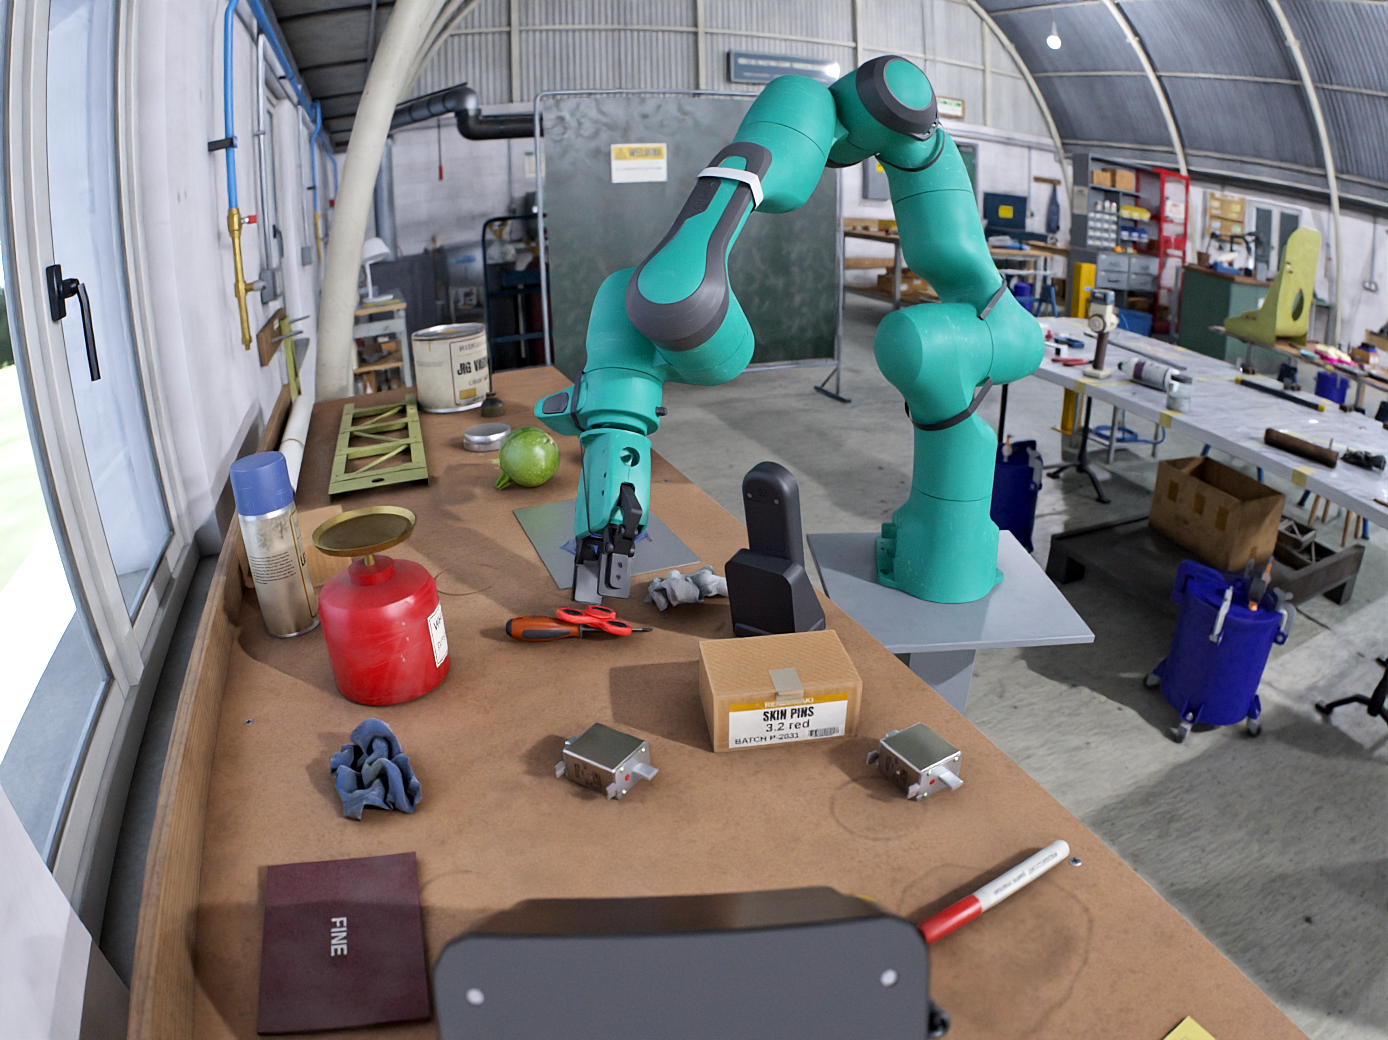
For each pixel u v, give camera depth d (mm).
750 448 4178
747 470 3884
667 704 734
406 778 618
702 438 4341
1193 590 1919
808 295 4733
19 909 357
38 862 404
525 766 658
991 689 2244
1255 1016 377
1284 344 3417
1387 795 1607
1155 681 2156
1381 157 5670
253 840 562
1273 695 2092
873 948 292
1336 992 1131
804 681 663
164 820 490
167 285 1045
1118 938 462
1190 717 1931
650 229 4233
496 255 5242
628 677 774
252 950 464
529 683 766
